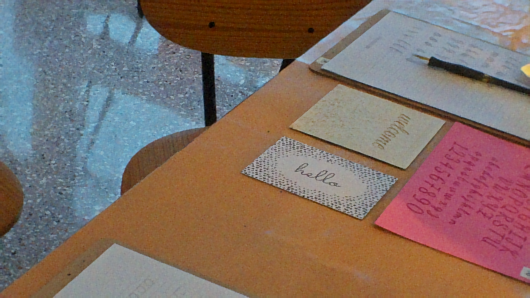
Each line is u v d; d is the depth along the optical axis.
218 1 1.570
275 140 1.043
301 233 0.911
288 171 0.993
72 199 2.174
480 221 0.963
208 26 1.586
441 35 1.321
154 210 0.910
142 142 2.411
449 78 1.213
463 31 1.359
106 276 0.812
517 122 1.141
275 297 0.829
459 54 1.277
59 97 2.539
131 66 2.732
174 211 0.913
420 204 0.974
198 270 0.845
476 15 1.416
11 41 2.768
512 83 1.207
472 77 1.216
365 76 1.184
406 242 0.920
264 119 1.077
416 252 0.909
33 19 2.905
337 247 0.900
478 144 1.092
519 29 1.397
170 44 2.878
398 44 1.275
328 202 0.956
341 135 1.066
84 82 2.622
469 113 1.142
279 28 1.612
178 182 0.953
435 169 1.032
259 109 1.093
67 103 2.519
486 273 0.895
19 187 1.345
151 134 2.447
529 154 1.090
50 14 2.948
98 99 2.557
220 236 0.890
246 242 0.888
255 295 0.822
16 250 1.997
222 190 0.952
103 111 2.509
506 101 1.182
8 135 2.355
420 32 1.319
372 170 1.016
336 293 0.844
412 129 1.098
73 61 2.713
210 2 1.567
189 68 2.767
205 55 1.664
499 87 1.212
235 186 0.961
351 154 1.040
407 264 0.892
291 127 1.066
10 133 2.364
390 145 1.062
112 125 2.458
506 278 0.892
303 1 1.595
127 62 2.749
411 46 1.276
